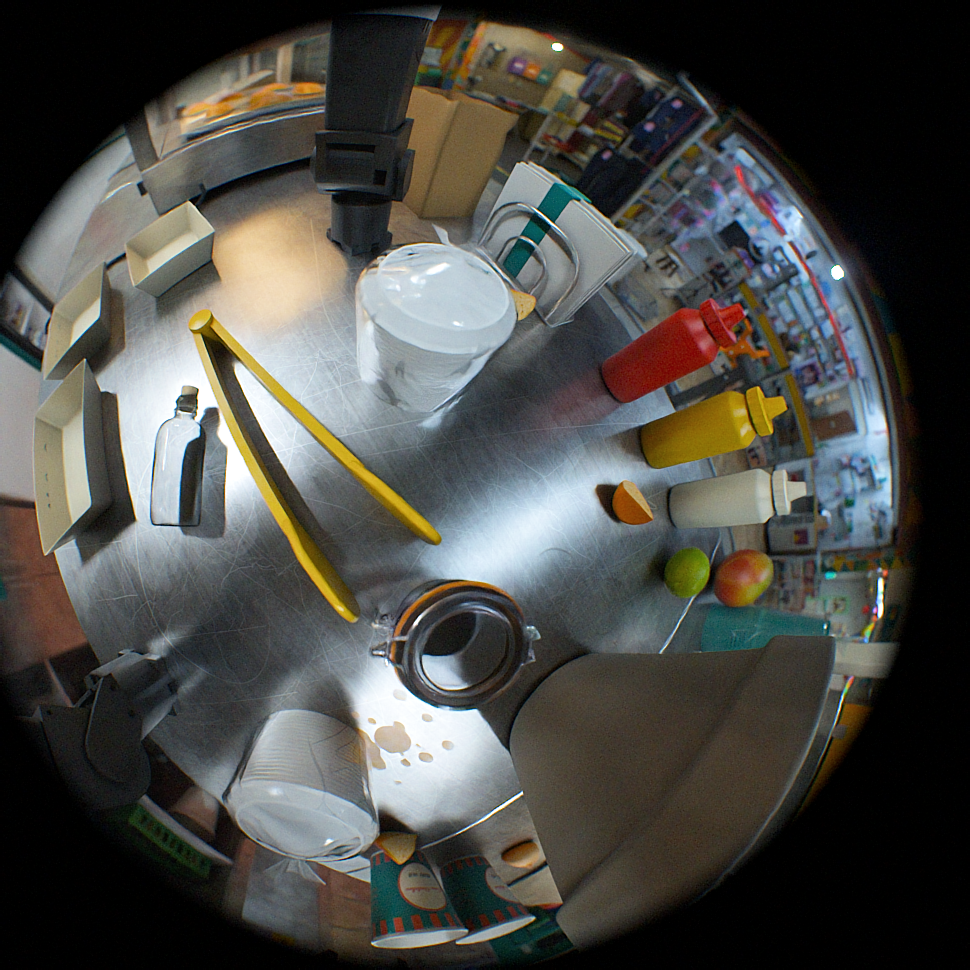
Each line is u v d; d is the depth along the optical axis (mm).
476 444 221
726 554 1830
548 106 1668
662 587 263
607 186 1578
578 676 177
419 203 232
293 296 198
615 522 251
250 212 194
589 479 248
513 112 1561
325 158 100
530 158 2317
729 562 271
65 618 360
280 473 181
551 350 260
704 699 74
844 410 1368
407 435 208
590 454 253
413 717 178
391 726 171
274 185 208
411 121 91
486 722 191
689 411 211
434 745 177
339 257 215
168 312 161
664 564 268
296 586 173
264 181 204
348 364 204
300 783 84
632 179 1340
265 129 123
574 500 240
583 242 173
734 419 160
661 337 187
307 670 165
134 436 146
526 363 248
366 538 191
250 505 172
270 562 171
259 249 194
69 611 398
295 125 141
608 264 170
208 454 166
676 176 858
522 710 192
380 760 163
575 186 1835
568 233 176
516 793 184
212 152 109
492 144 157
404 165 121
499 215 212
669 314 2146
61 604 368
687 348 168
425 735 177
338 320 206
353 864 118
